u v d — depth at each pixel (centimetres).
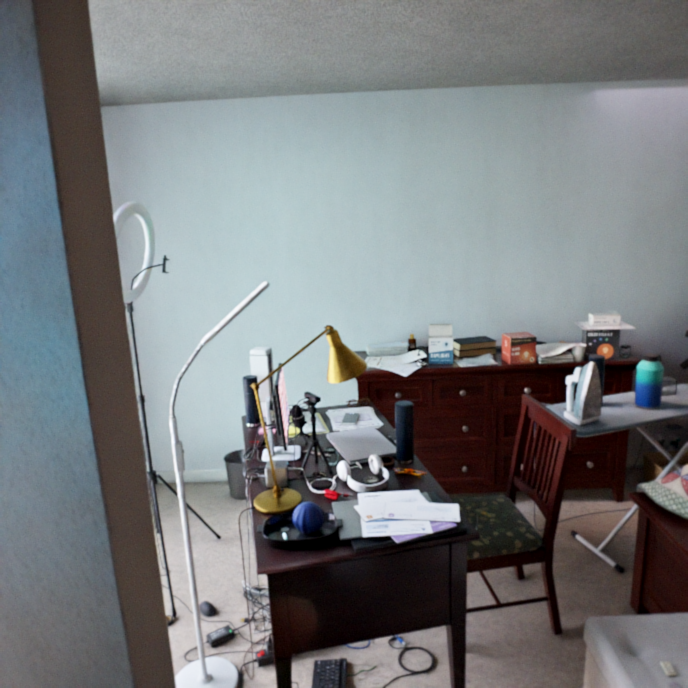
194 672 222.0
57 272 34.6
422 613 186.7
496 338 367.2
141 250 359.3
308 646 180.4
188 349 373.0
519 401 327.9
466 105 336.5
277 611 174.5
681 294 358.4
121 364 37.2
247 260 359.4
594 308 361.6
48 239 34.5
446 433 333.9
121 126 343.0
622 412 271.4
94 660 43.4
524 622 245.4
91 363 35.5
